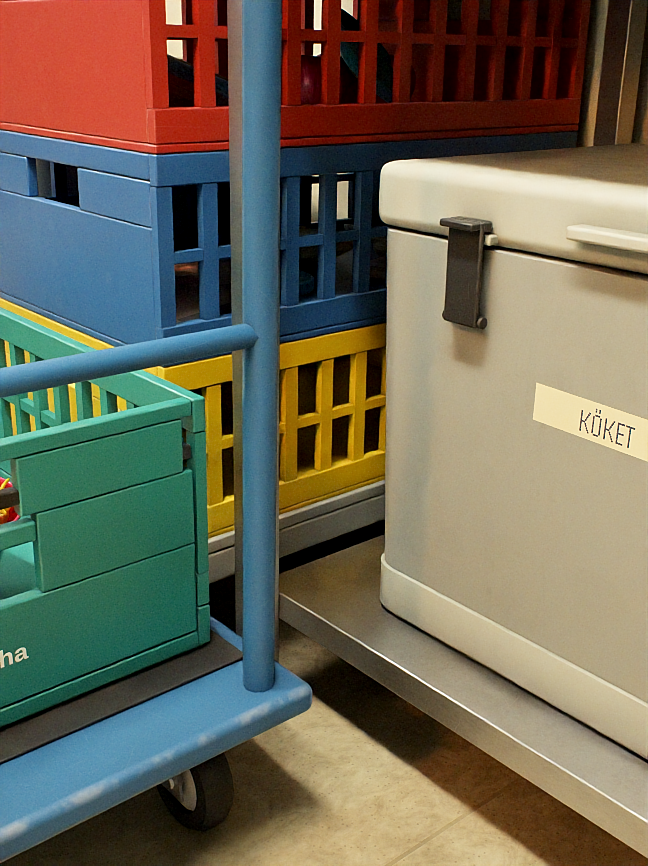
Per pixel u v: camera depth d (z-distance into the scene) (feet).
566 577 2.645
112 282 3.261
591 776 2.529
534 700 2.821
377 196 5.024
